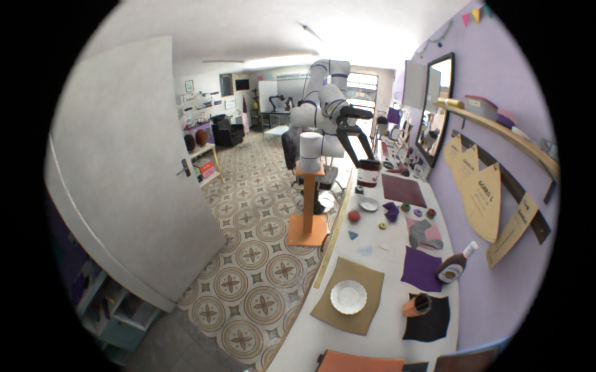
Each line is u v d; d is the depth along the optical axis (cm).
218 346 65.7
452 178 67.8
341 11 76.2
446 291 34.3
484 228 27.5
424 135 120.6
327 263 55.6
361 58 256.8
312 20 102.9
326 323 36.3
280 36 153.1
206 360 49.9
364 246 61.0
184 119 312.1
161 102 61.1
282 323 92.9
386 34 104.5
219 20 72.8
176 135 81.3
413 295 38.7
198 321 80.3
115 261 37.3
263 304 106.2
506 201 19.0
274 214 198.5
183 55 125.6
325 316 38.3
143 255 63.5
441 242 55.2
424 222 68.1
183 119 309.2
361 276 49.7
